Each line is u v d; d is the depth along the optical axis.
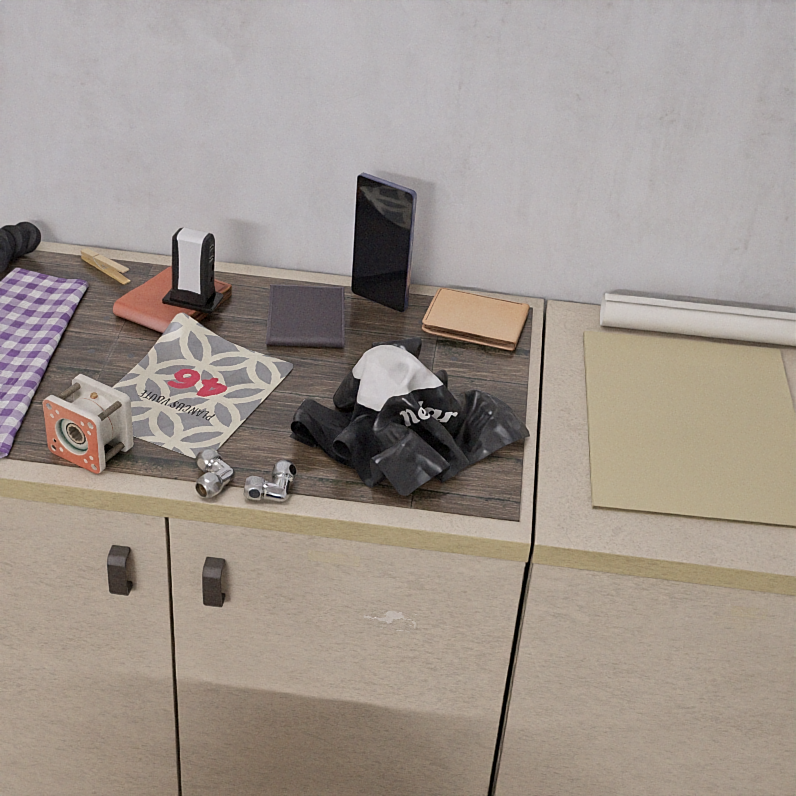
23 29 1.614
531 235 1.701
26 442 1.451
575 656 1.473
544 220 1.687
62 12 1.596
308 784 1.651
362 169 1.673
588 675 1.488
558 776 1.592
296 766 1.634
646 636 1.443
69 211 1.754
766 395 1.598
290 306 1.659
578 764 1.576
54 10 1.596
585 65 1.564
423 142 1.643
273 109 1.639
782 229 1.658
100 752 1.659
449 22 1.552
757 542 1.405
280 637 1.506
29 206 1.756
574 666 1.482
